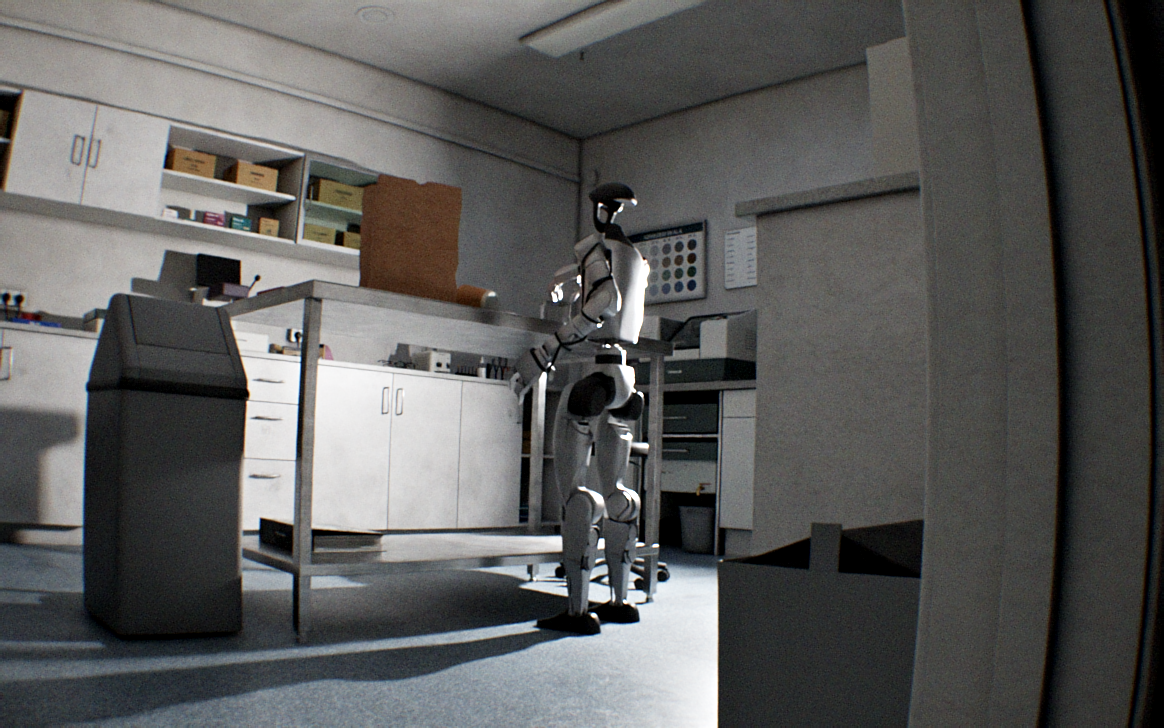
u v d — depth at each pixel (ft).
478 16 14.854
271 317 8.473
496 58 16.633
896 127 4.275
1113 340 1.226
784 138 17.011
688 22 14.807
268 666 5.916
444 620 8.315
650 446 10.084
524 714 5.259
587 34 15.219
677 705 5.548
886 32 14.402
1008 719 1.242
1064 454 1.273
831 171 16.187
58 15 12.256
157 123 12.699
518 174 19.690
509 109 19.316
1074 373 1.272
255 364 12.954
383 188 7.970
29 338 10.399
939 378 1.453
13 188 10.977
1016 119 1.332
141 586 6.179
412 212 8.108
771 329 4.488
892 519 3.899
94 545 6.556
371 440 14.391
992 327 1.387
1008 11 1.341
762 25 14.690
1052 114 1.318
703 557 14.764
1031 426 1.285
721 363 15.347
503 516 16.320
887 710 2.233
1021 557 1.272
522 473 18.266
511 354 11.033
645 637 7.859
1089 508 1.230
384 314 8.117
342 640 7.056
